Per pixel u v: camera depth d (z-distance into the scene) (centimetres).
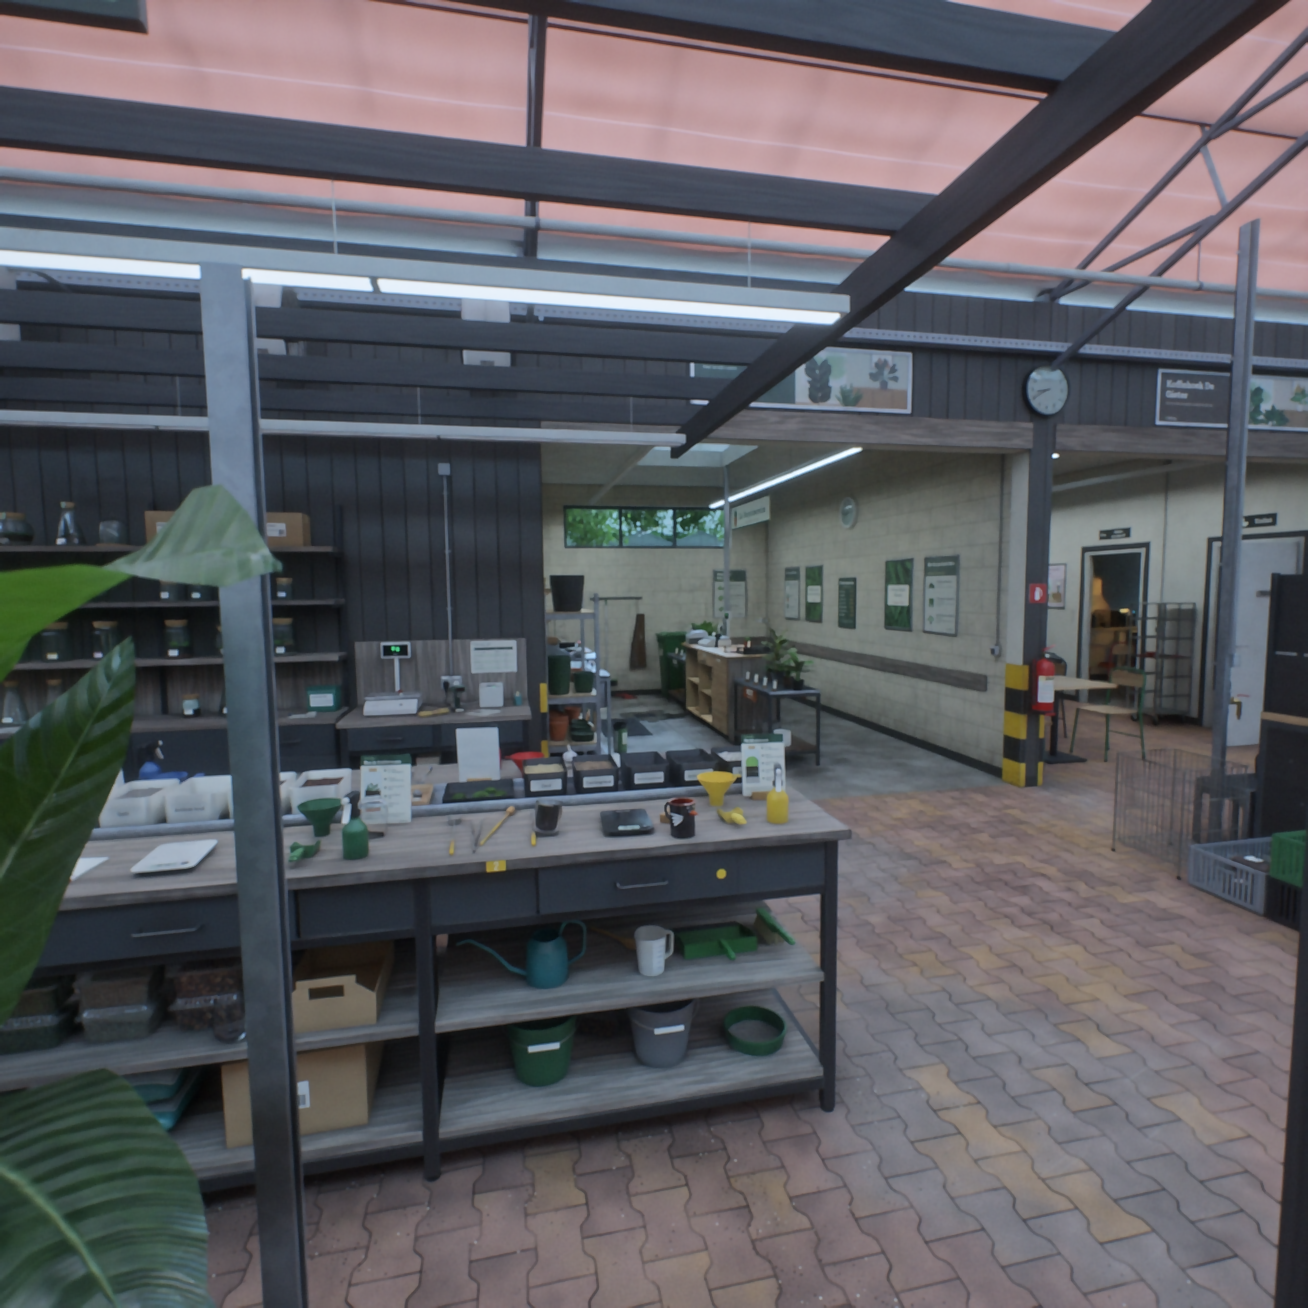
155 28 335.3
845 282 243.5
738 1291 167.8
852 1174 200.8
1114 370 568.0
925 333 519.9
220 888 179.5
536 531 484.0
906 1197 193.0
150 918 177.9
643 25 133.7
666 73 376.2
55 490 423.7
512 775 281.2
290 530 426.2
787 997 287.6
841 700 894.1
